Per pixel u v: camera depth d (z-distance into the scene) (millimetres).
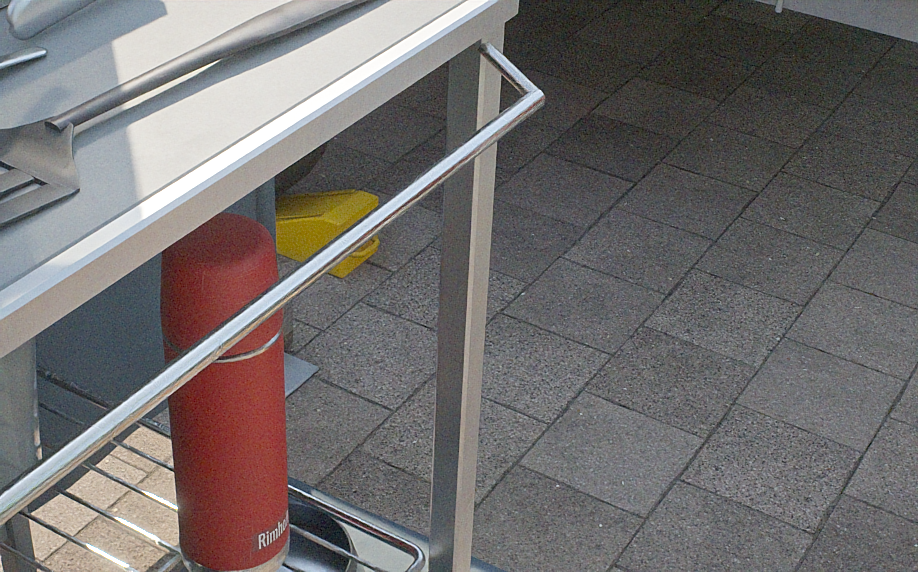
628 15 2716
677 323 1905
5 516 489
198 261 815
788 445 1710
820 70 2552
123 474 1621
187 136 608
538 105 753
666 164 2254
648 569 1534
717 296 1960
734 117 2392
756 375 1819
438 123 2333
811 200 2181
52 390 1379
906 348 1879
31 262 526
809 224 2124
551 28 2653
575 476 1650
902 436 1732
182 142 604
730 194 2186
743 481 1654
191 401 861
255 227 845
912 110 2442
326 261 620
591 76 2497
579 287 1964
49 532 1542
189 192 571
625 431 1719
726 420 1743
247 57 672
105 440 524
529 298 1937
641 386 1791
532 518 1590
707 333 1889
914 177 2251
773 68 2551
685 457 1684
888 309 1951
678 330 1892
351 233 636
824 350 1868
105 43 678
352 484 1624
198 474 891
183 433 880
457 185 813
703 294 1963
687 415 1748
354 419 1716
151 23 698
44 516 1562
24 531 1273
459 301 852
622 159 2260
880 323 1923
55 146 588
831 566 1548
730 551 1561
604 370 1815
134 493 1597
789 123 2382
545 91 2443
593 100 2423
